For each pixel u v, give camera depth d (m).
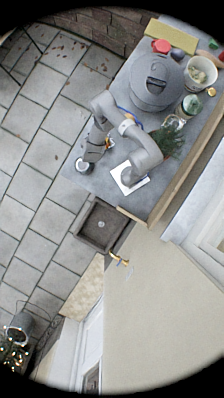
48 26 1.540
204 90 0.850
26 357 1.827
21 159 1.735
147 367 0.476
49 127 1.695
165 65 0.705
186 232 0.839
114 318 0.878
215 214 0.746
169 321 0.531
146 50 0.821
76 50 1.588
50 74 1.621
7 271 1.903
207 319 0.412
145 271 0.878
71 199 1.793
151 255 0.916
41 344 2.053
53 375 1.239
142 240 1.142
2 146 1.715
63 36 1.563
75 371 1.338
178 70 0.714
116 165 0.903
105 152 0.894
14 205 1.799
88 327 1.780
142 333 0.611
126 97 0.857
